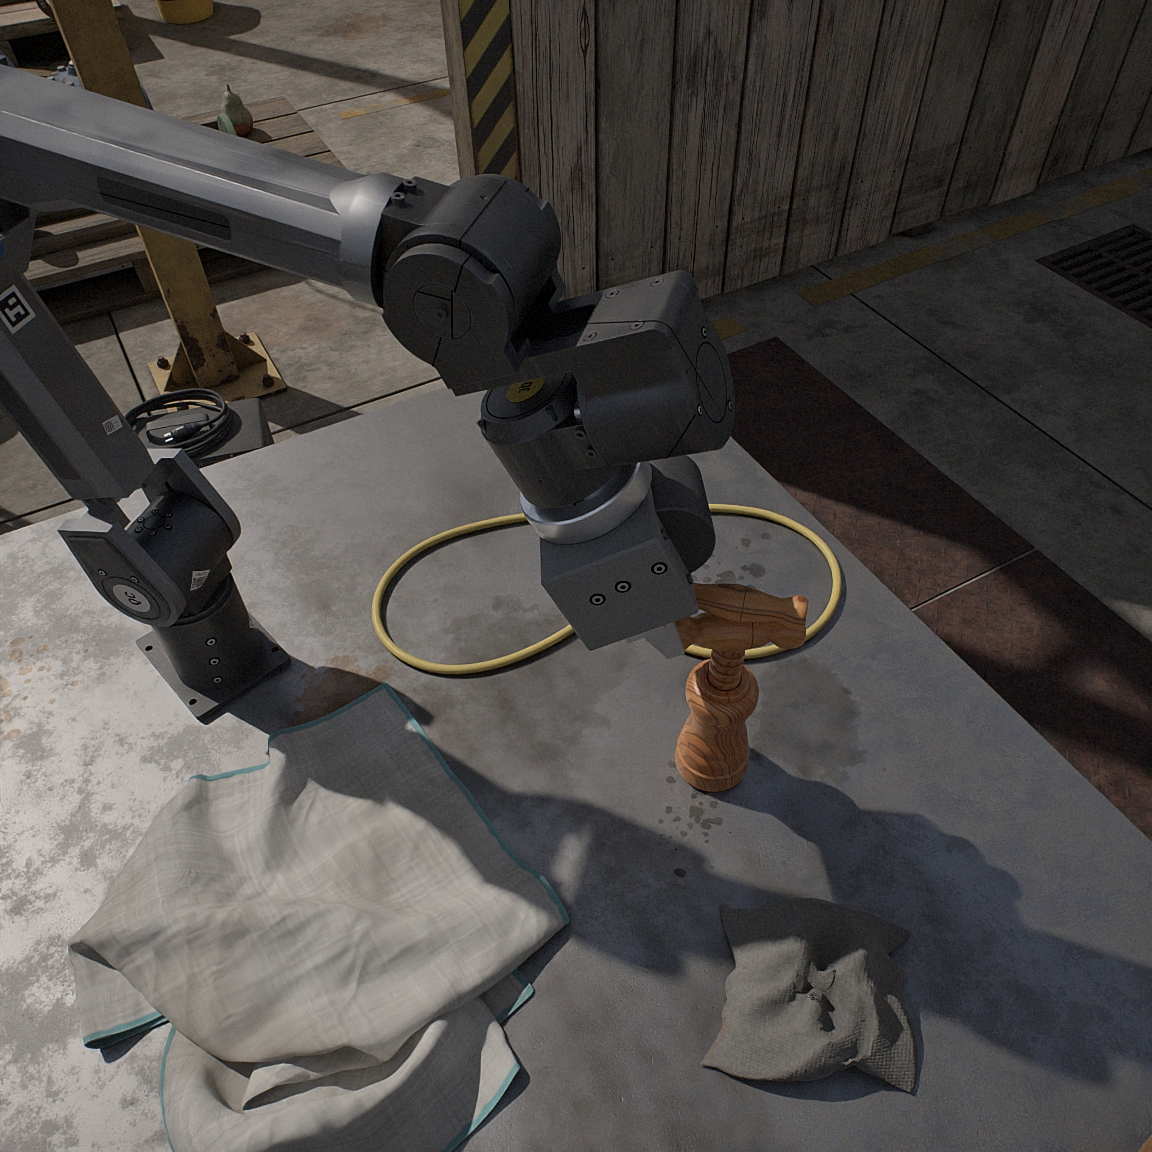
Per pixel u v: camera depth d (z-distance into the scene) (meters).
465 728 0.705
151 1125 0.536
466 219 0.389
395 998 0.553
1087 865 0.626
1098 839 0.638
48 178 0.422
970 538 2.010
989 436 2.233
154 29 4.107
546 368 0.416
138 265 2.607
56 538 0.846
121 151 0.408
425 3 4.269
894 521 2.048
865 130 2.451
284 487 0.885
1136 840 0.638
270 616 0.781
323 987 0.560
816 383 2.374
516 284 0.393
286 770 0.663
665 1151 0.522
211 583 0.674
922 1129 0.527
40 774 0.687
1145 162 3.127
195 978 0.562
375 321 2.599
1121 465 2.157
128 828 0.657
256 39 4.011
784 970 0.558
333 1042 0.531
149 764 0.690
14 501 2.147
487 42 1.840
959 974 0.582
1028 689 1.753
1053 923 0.601
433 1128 0.530
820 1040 0.530
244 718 0.715
